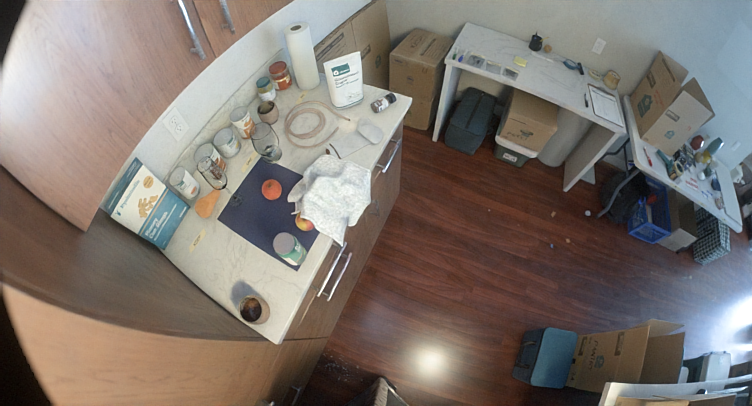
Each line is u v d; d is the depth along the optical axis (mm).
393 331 1444
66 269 138
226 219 780
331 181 799
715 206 1122
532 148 1832
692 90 1106
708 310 1371
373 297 1540
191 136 810
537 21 1508
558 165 2095
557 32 1503
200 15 397
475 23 1717
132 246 481
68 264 150
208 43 455
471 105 2014
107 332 149
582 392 1206
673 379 603
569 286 1600
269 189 786
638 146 1304
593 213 1891
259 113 924
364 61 1786
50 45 103
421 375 1315
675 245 1656
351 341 1397
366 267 1631
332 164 886
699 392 410
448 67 1538
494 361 1361
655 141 1285
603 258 1701
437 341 1423
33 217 111
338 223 803
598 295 1559
